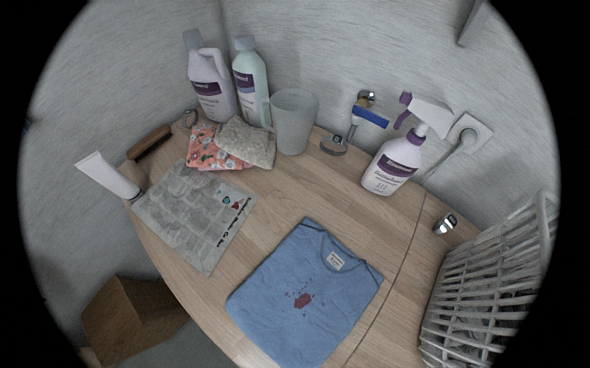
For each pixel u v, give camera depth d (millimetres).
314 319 247
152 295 679
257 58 330
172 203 373
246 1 353
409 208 366
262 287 273
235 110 504
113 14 205
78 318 431
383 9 215
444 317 215
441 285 243
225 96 442
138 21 267
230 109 485
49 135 219
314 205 374
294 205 374
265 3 334
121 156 451
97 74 266
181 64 454
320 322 243
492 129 215
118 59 291
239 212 364
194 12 365
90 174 233
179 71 464
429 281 274
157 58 380
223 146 371
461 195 358
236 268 302
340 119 493
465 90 217
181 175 417
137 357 667
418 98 191
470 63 180
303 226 337
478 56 161
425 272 285
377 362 203
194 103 589
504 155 219
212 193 389
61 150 265
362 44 295
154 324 542
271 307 257
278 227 347
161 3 277
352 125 444
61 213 315
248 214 362
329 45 342
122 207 536
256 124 472
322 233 333
